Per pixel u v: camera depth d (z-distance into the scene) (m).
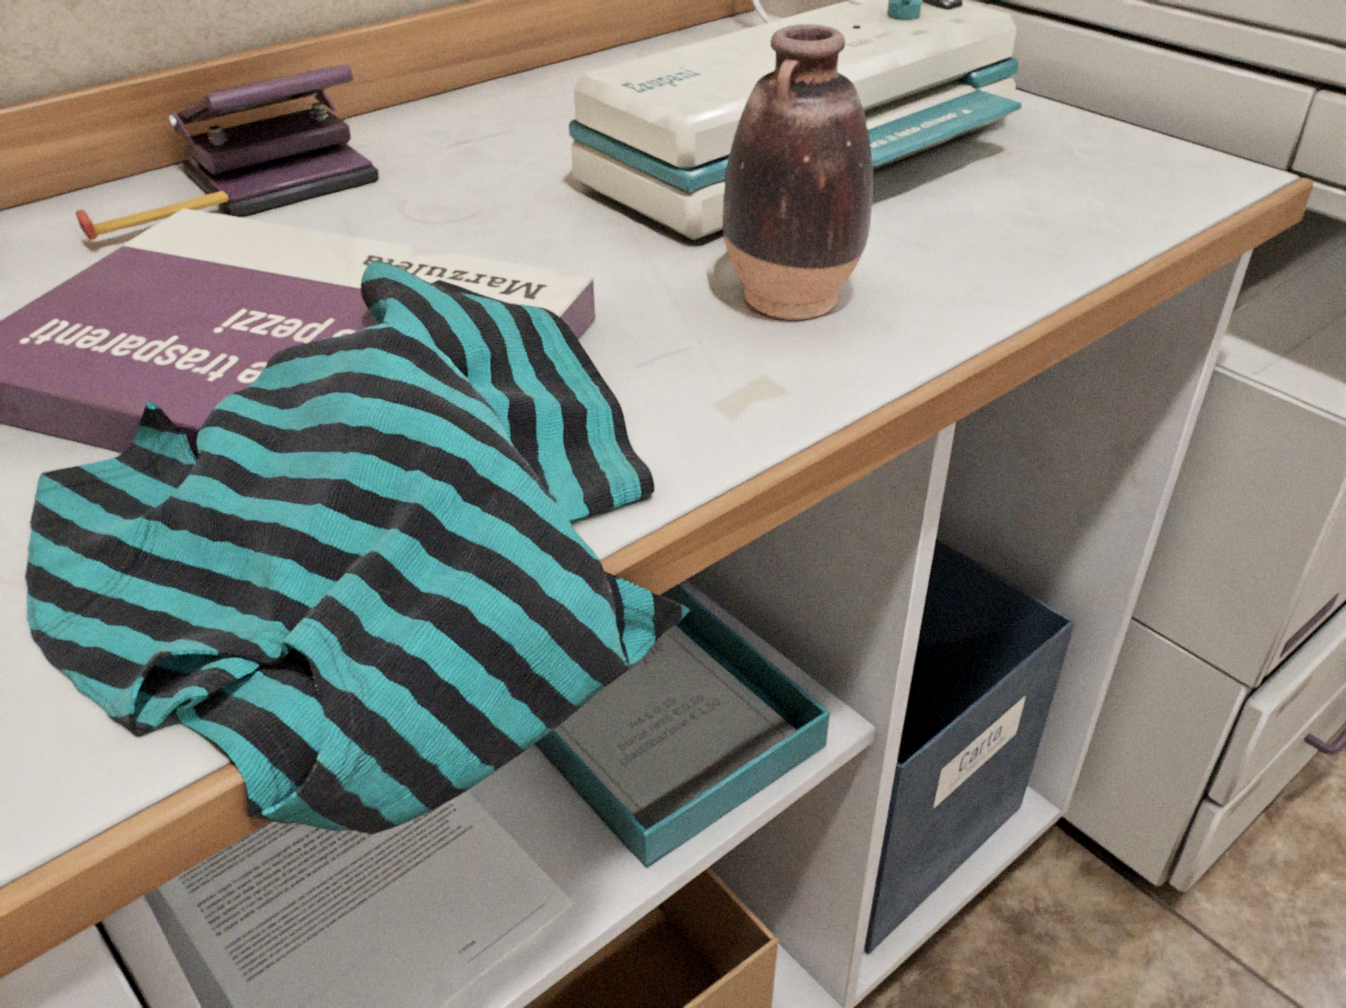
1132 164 0.905
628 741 0.910
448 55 1.034
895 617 0.850
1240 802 1.301
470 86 1.064
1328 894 1.407
